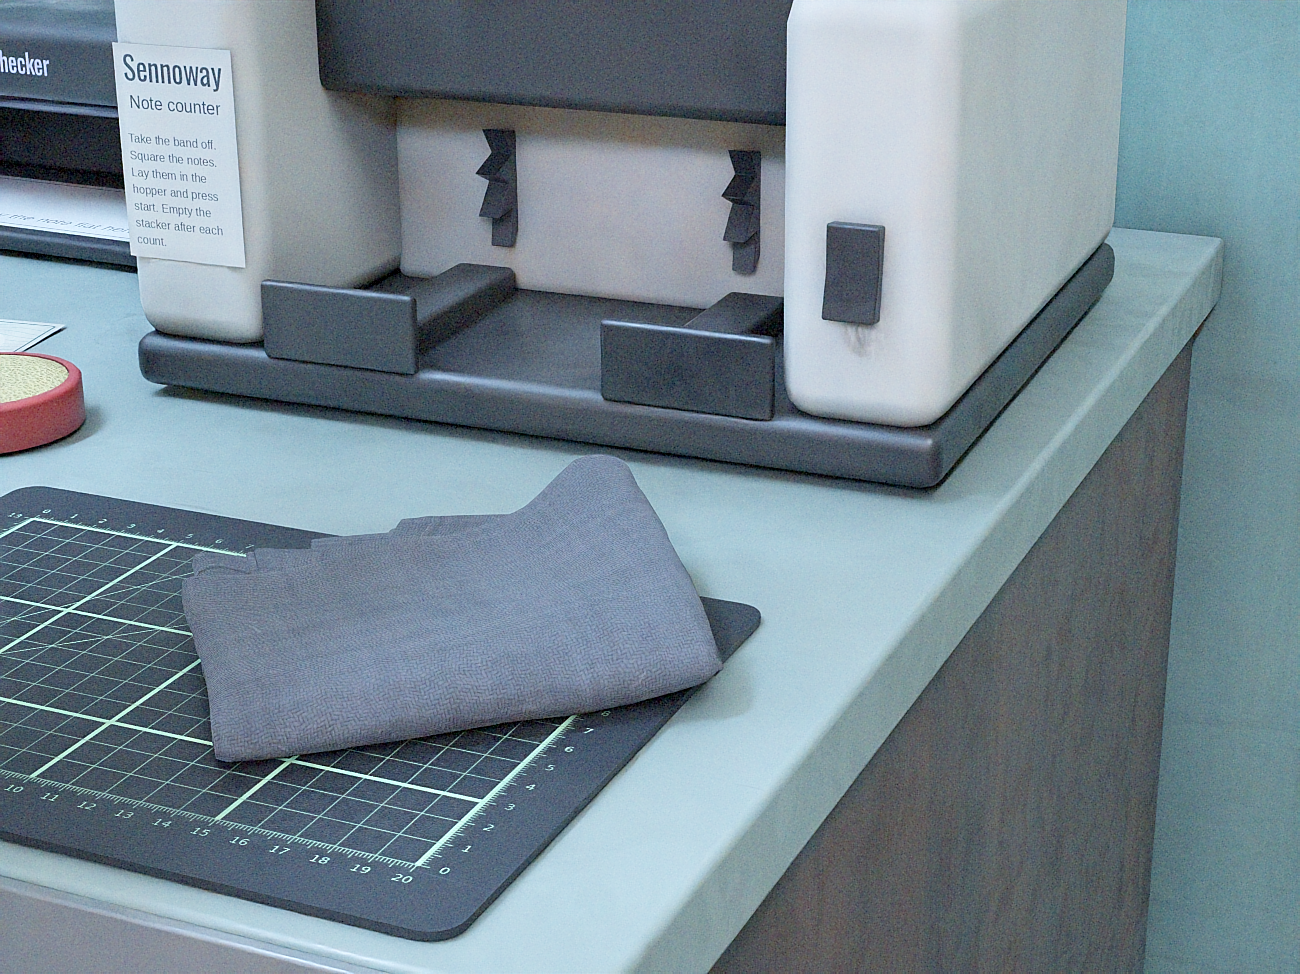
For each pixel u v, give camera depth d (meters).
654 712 0.560
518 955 0.466
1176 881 1.087
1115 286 0.907
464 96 0.757
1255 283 0.979
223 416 0.772
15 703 0.567
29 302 0.899
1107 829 0.968
